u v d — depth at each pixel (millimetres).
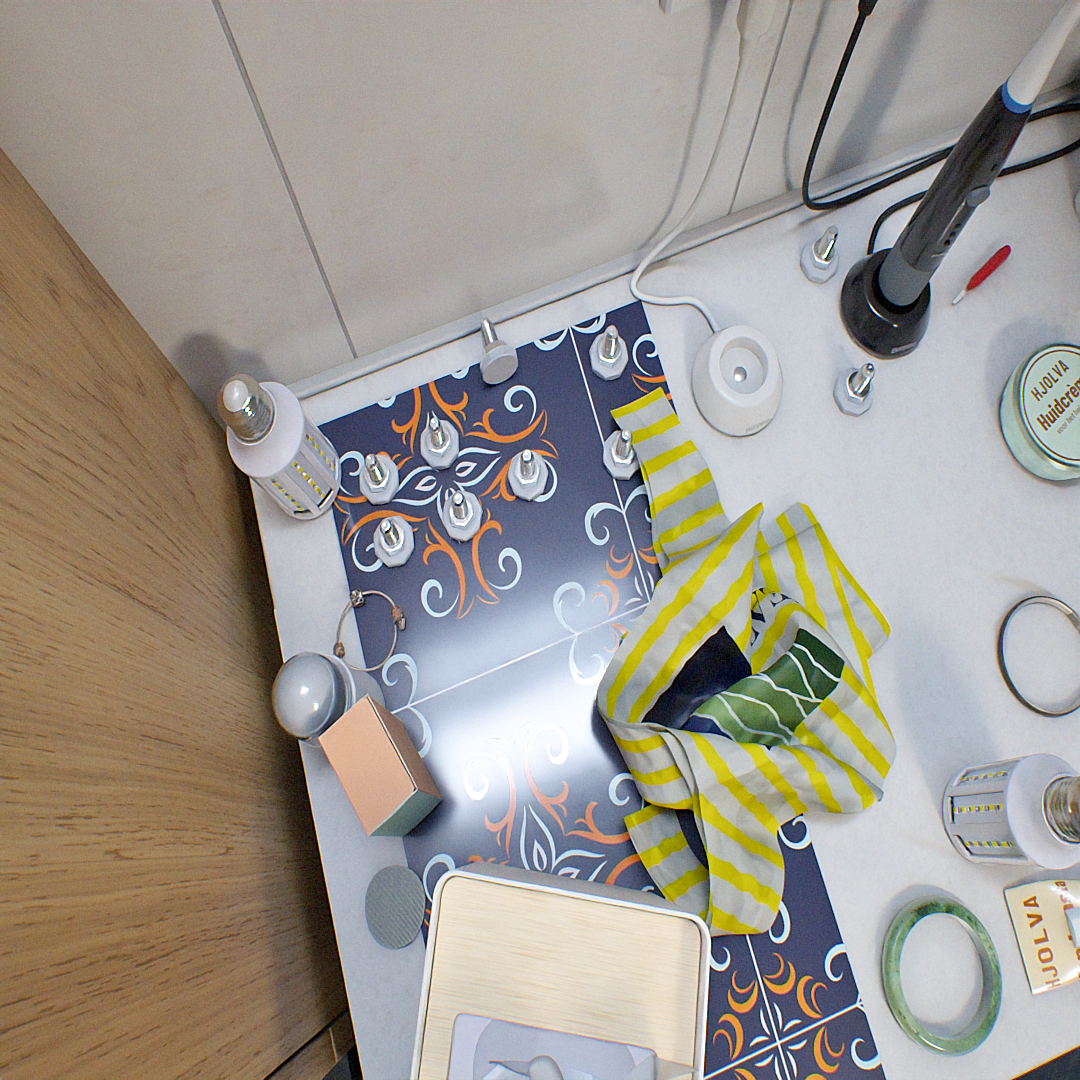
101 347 419
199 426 554
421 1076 369
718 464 587
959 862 528
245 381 470
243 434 479
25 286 352
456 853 527
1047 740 545
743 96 517
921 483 584
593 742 542
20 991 240
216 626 488
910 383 600
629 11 428
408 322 585
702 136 535
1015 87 427
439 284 562
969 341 607
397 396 596
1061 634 560
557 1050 391
